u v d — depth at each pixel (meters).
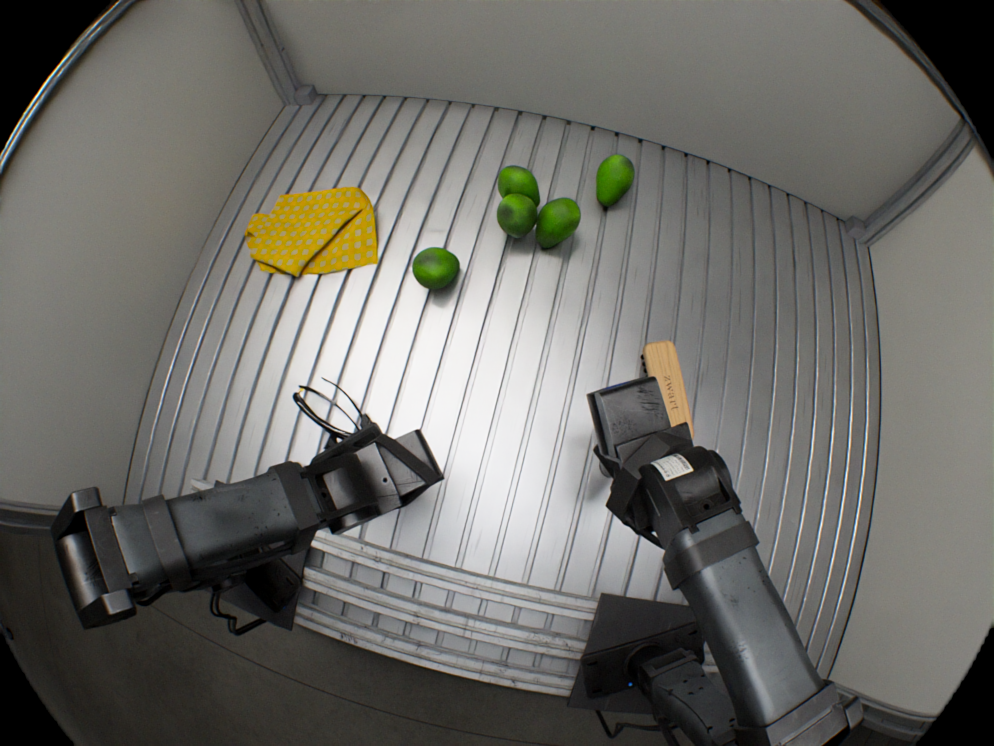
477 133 0.791
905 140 0.451
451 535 0.637
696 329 0.703
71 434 0.490
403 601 0.588
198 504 0.273
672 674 0.409
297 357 0.695
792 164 0.690
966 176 0.335
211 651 1.209
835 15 0.304
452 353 0.695
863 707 0.390
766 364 0.691
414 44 0.667
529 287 0.731
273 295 0.719
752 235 0.759
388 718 1.180
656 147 0.787
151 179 0.542
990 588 0.212
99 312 0.518
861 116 0.480
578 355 0.706
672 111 0.692
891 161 0.526
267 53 0.660
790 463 0.654
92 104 0.321
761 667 0.203
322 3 0.560
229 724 1.141
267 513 0.311
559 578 0.634
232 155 0.732
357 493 0.374
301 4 0.557
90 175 0.398
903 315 0.623
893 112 0.413
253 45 0.621
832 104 0.498
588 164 0.774
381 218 0.748
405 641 0.581
